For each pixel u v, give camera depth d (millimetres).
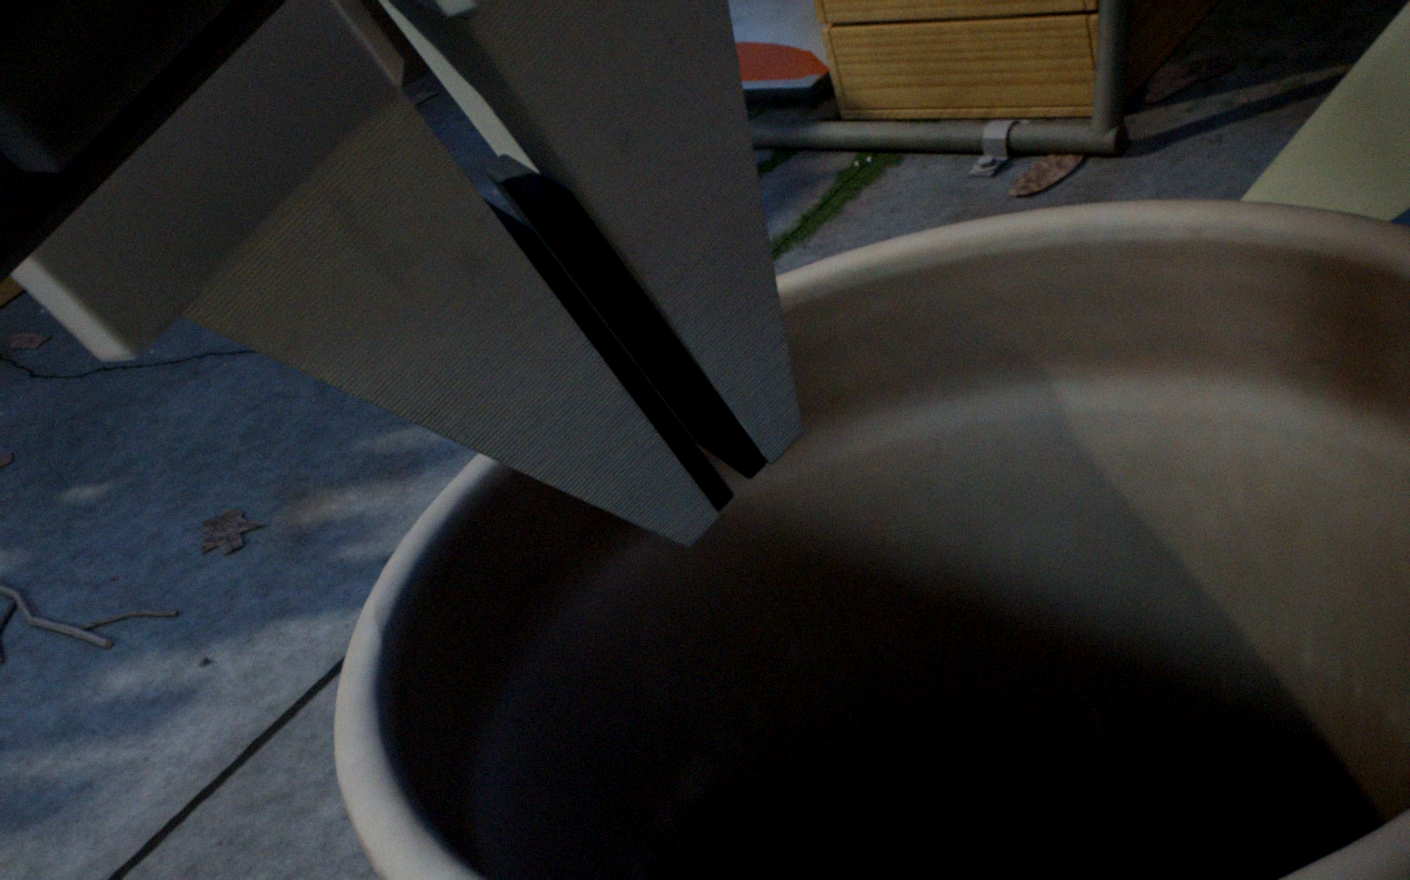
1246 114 1948
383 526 1855
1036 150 2005
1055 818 252
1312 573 218
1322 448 214
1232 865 243
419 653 206
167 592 1884
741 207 145
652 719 233
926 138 2078
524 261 137
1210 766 239
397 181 129
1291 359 214
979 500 238
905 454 238
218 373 2225
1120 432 229
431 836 176
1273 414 218
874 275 230
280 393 2138
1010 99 2082
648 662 233
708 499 159
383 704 194
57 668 1838
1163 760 243
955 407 236
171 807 1615
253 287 127
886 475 238
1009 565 240
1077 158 1980
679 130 139
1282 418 217
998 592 241
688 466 156
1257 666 229
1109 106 1945
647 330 148
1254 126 1925
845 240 2007
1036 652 243
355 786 185
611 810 225
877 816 251
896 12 2100
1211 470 224
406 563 211
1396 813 218
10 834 1656
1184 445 225
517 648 223
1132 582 235
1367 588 212
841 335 233
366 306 132
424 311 135
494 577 220
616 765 228
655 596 234
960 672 246
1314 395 214
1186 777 242
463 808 203
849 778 248
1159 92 2033
